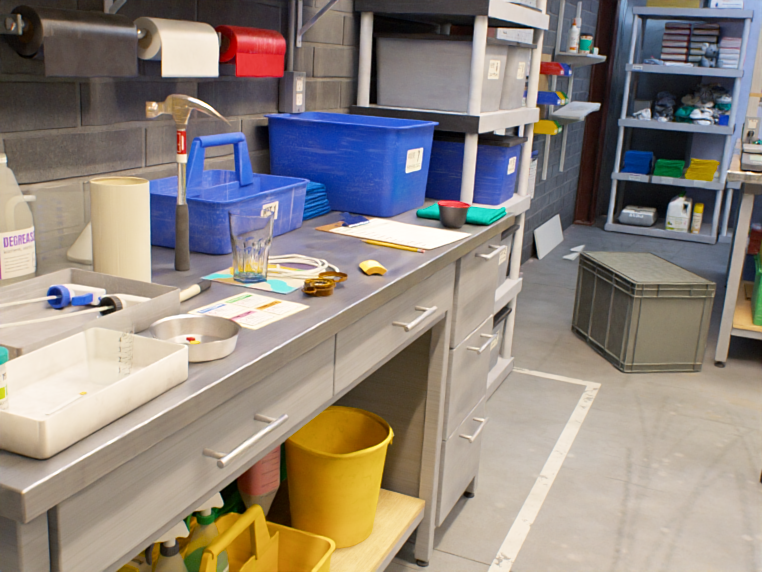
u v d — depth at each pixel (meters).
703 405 3.482
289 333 1.276
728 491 2.770
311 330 1.307
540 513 2.567
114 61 1.607
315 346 1.376
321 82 2.664
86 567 0.923
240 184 1.986
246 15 2.218
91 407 0.902
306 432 2.097
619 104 7.583
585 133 7.201
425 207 2.437
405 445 2.243
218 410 1.127
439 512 2.254
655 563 2.339
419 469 2.242
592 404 3.426
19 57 1.555
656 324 3.768
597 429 3.191
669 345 3.810
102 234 1.427
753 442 3.154
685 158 7.411
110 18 1.597
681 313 3.777
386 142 2.178
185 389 1.046
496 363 3.611
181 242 1.580
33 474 0.821
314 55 2.592
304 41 2.526
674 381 3.735
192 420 1.037
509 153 3.222
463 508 2.571
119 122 1.832
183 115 1.522
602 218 7.748
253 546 1.722
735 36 7.006
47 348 1.037
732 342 4.333
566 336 4.277
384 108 2.810
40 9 1.446
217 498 1.645
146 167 1.941
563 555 2.353
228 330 1.225
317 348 1.384
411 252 1.858
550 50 5.555
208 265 1.648
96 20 1.556
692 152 7.334
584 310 4.213
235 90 2.225
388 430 2.026
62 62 1.487
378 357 1.648
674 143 7.467
